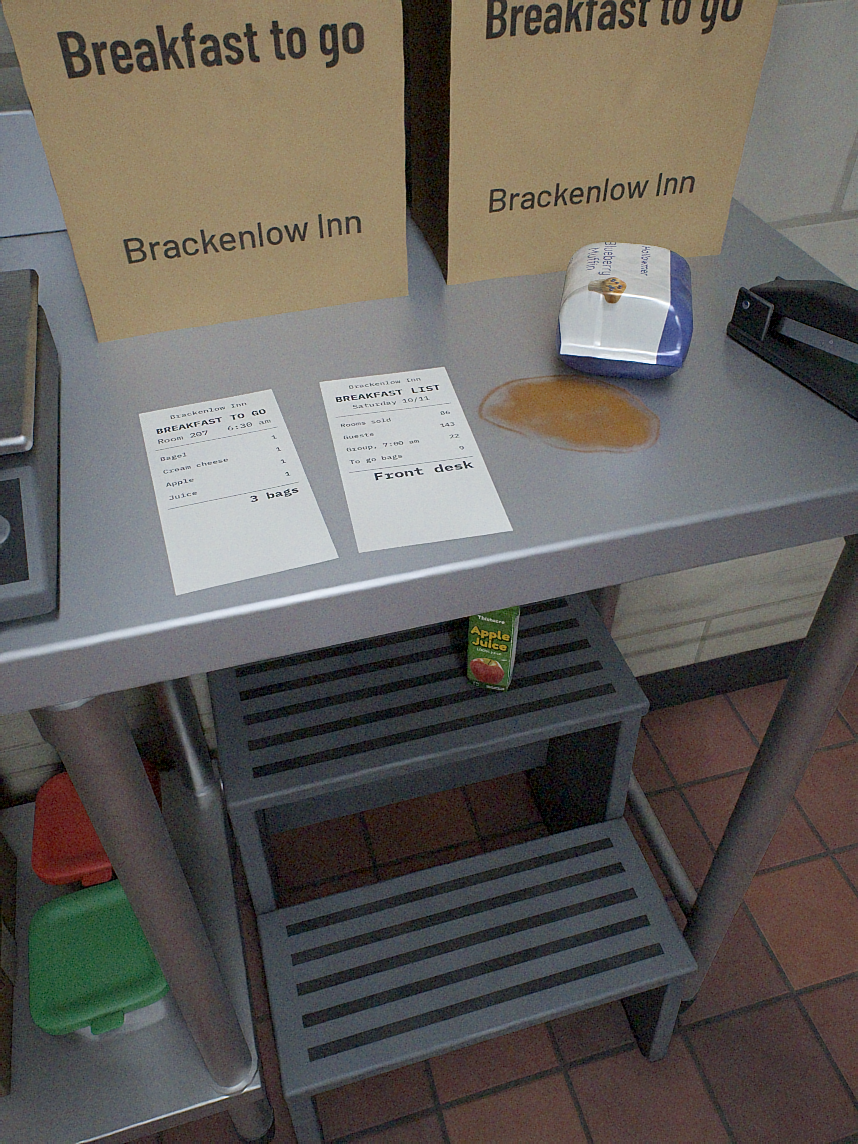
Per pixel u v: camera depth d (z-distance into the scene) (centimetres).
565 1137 106.5
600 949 97.7
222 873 106.4
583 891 102.4
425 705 94.8
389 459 51.4
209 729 122.7
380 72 55.3
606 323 54.3
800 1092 110.0
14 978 97.3
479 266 66.4
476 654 93.0
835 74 85.4
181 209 57.1
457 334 61.5
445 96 61.2
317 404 55.5
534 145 61.6
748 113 63.1
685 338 54.2
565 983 95.2
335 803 120.1
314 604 44.1
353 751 90.7
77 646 41.7
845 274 101.3
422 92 66.7
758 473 50.5
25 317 50.1
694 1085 110.4
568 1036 114.3
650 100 61.3
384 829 134.9
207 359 59.2
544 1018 93.3
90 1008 85.8
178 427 53.6
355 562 45.4
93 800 54.8
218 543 46.3
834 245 98.3
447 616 47.4
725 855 90.3
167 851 61.9
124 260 58.1
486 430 53.5
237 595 43.7
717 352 59.7
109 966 89.0
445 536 46.7
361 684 96.9
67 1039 93.5
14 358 47.1
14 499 42.7
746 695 152.8
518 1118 107.9
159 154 54.7
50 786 103.0
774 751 77.7
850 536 62.1
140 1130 88.8
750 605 138.6
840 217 96.1
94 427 53.7
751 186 90.7
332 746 91.2
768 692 153.3
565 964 96.6
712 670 147.2
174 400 55.8
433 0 60.0
